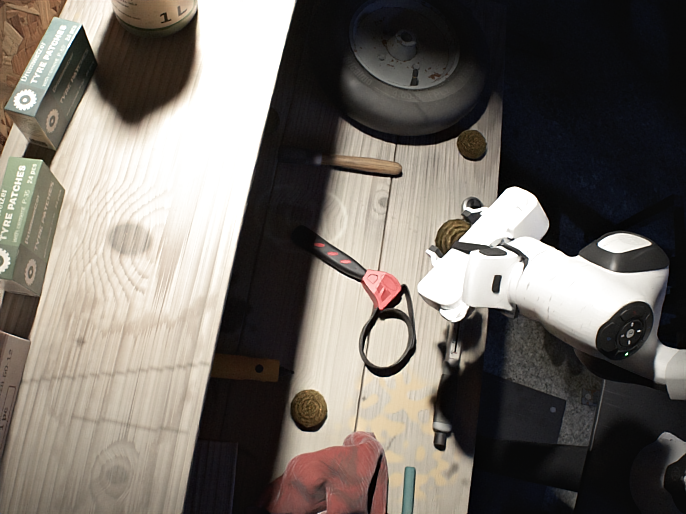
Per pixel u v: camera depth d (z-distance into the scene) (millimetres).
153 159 501
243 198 506
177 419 444
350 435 925
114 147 498
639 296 537
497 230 730
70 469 418
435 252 789
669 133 2386
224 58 542
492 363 1943
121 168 494
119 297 463
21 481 408
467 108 1086
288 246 1020
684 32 2607
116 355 449
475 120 1164
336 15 1070
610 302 535
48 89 437
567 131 2276
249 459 908
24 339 426
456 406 991
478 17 1247
